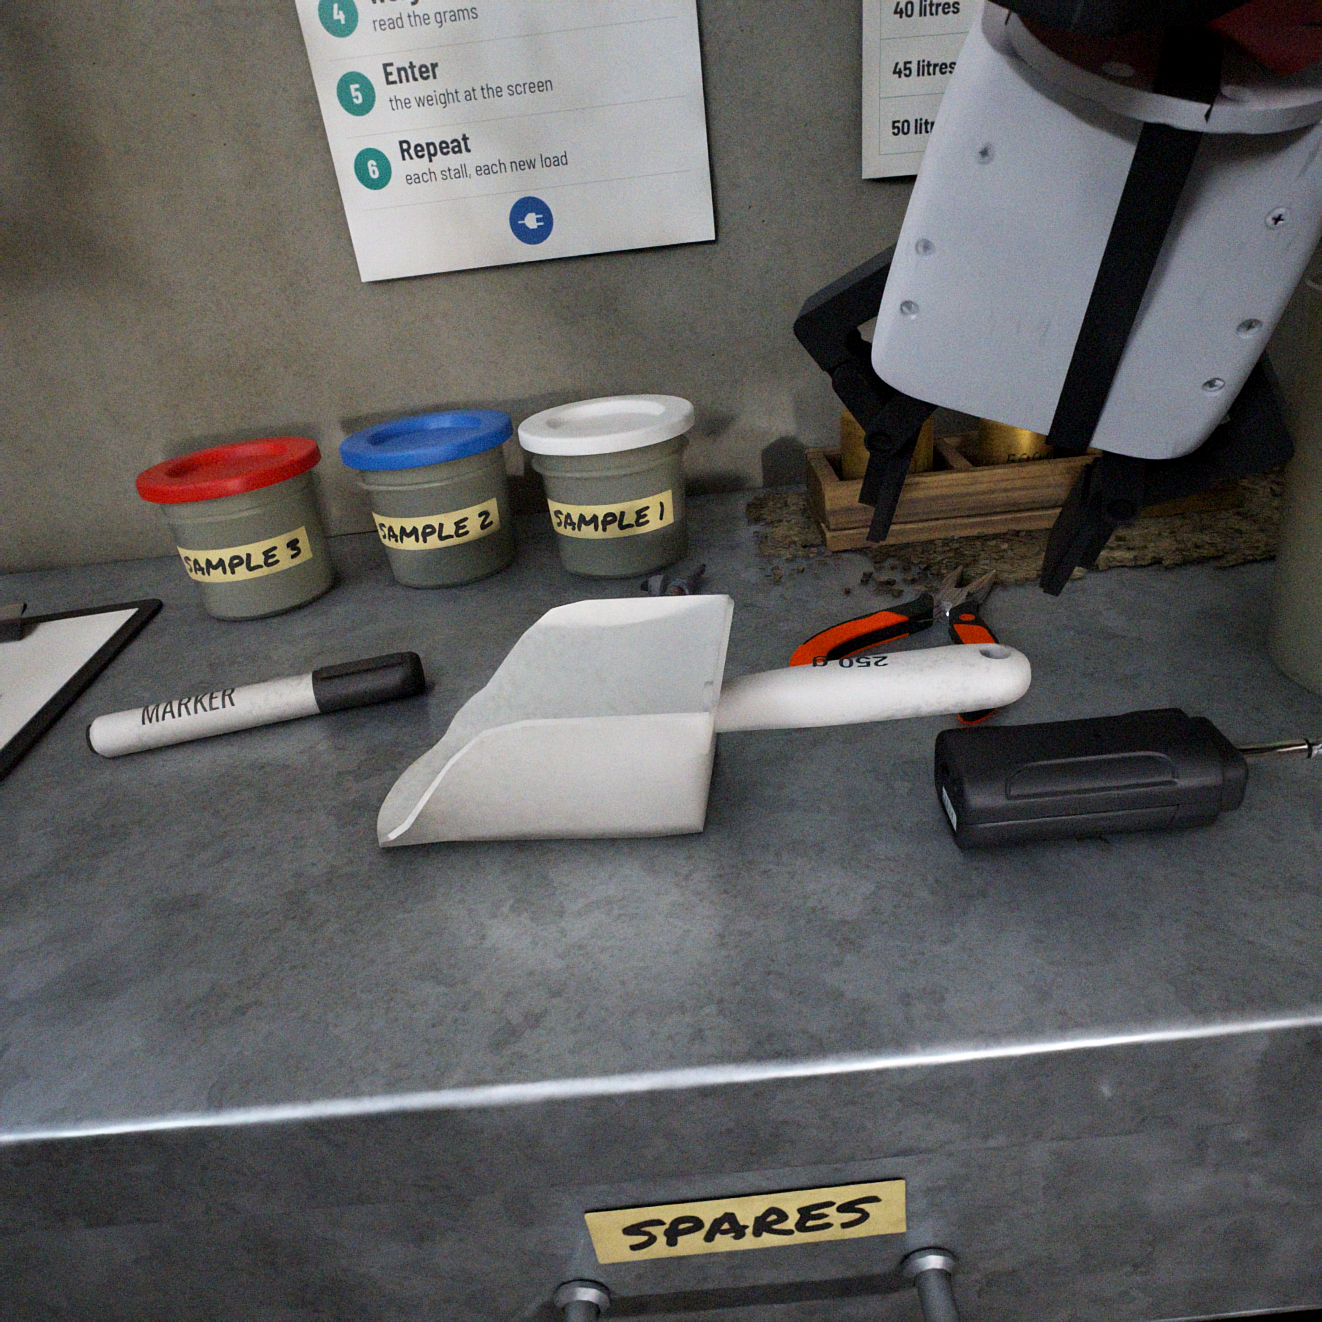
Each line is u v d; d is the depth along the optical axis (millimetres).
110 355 557
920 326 256
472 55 488
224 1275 278
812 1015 228
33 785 366
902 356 267
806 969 241
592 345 564
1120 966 231
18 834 335
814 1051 219
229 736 384
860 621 397
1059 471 474
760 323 560
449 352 563
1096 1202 274
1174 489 285
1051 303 235
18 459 585
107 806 346
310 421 580
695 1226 271
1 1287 279
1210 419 249
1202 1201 276
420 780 336
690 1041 225
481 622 460
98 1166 225
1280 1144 264
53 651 475
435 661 427
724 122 509
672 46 488
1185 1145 262
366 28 480
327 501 604
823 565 479
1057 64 190
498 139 506
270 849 311
